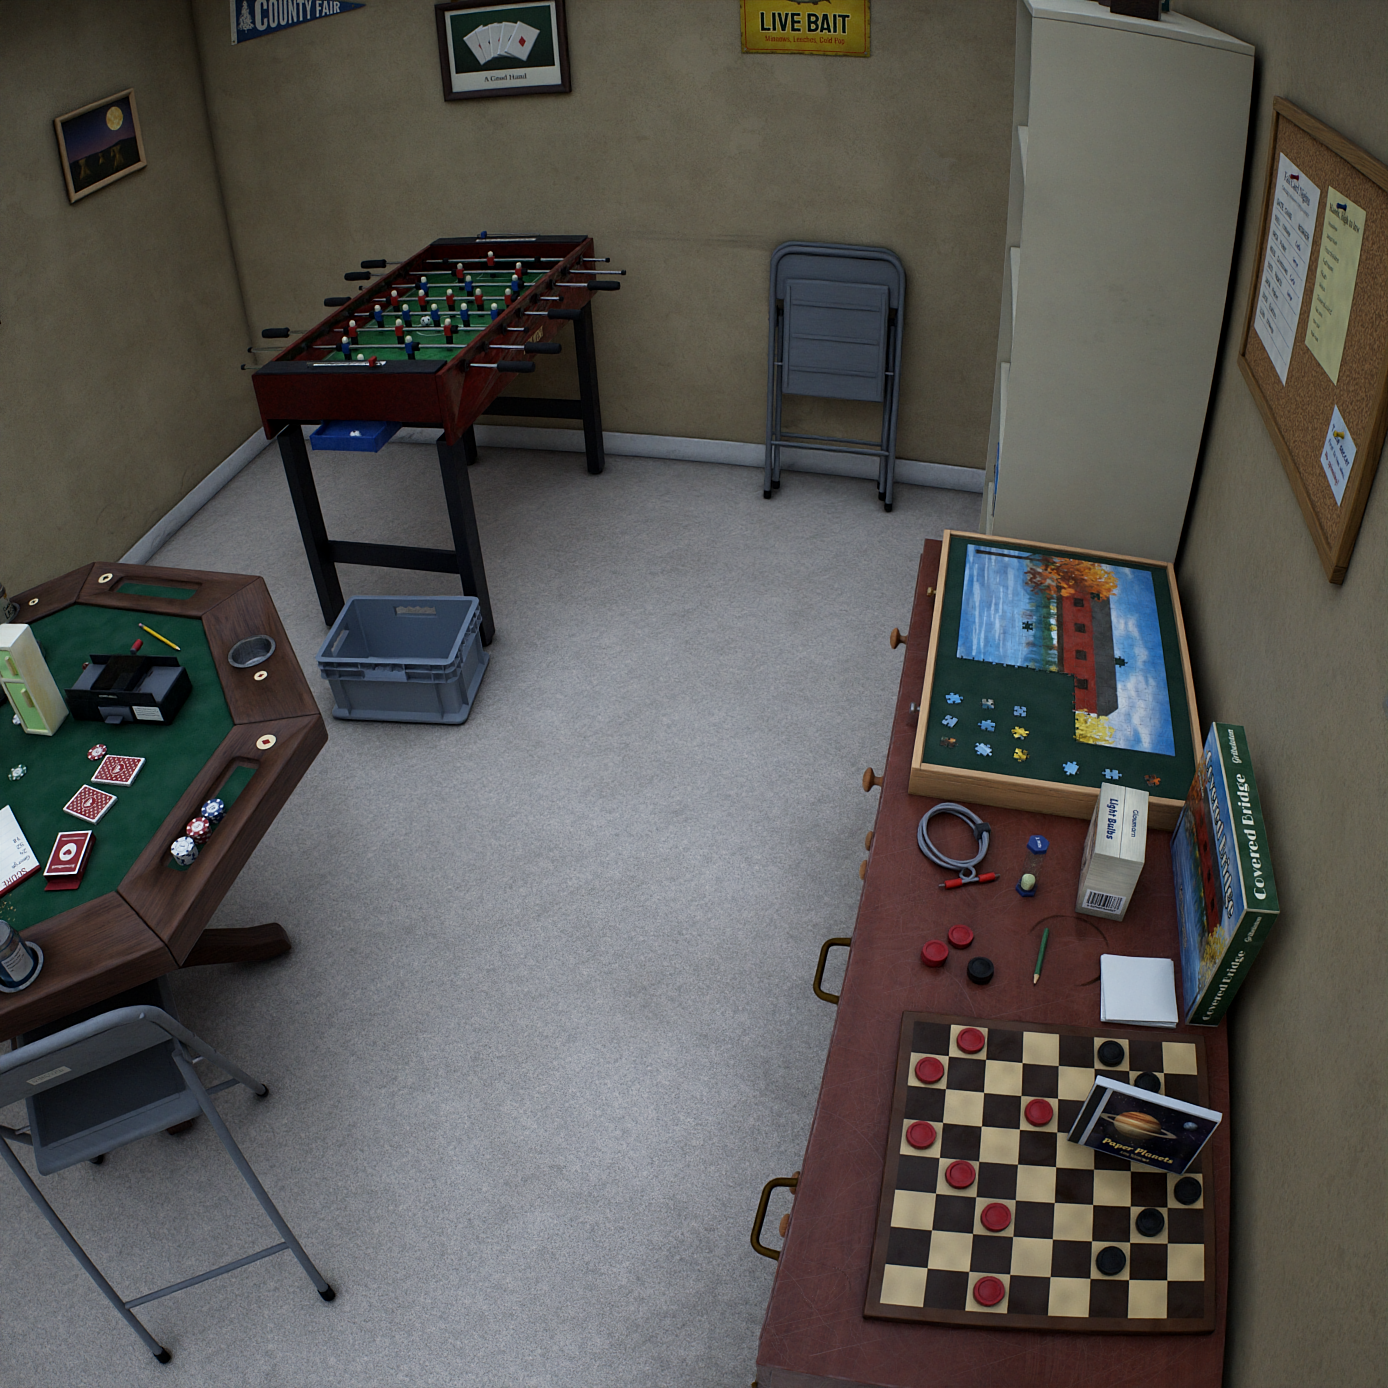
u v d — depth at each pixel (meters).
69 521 3.236
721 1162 1.938
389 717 2.906
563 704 2.945
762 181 3.189
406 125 3.312
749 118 3.056
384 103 3.268
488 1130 2.003
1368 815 0.883
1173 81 1.335
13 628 1.678
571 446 4.024
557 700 2.958
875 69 2.847
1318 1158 0.827
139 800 1.641
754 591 3.298
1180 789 1.409
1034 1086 1.124
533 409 3.772
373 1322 1.691
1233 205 1.433
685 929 2.364
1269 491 1.329
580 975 2.281
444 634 3.056
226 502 3.952
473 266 3.465
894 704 2.885
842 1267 0.999
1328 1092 0.847
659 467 3.910
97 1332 1.618
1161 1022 1.177
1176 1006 1.189
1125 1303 0.916
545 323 3.122
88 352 3.151
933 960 1.266
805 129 3.036
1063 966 1.261
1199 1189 0.992
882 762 2.723
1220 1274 0.935
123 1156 1.925
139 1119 1.538
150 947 1.401
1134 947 1.272
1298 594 1.176
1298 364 1.167
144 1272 1.730
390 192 3.500
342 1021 2.200
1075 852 1.397
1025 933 1.304
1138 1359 0.880
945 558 1.837
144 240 3.278
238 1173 1.915
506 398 3.771
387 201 3.527
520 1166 1.943
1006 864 1.390
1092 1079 1.122
